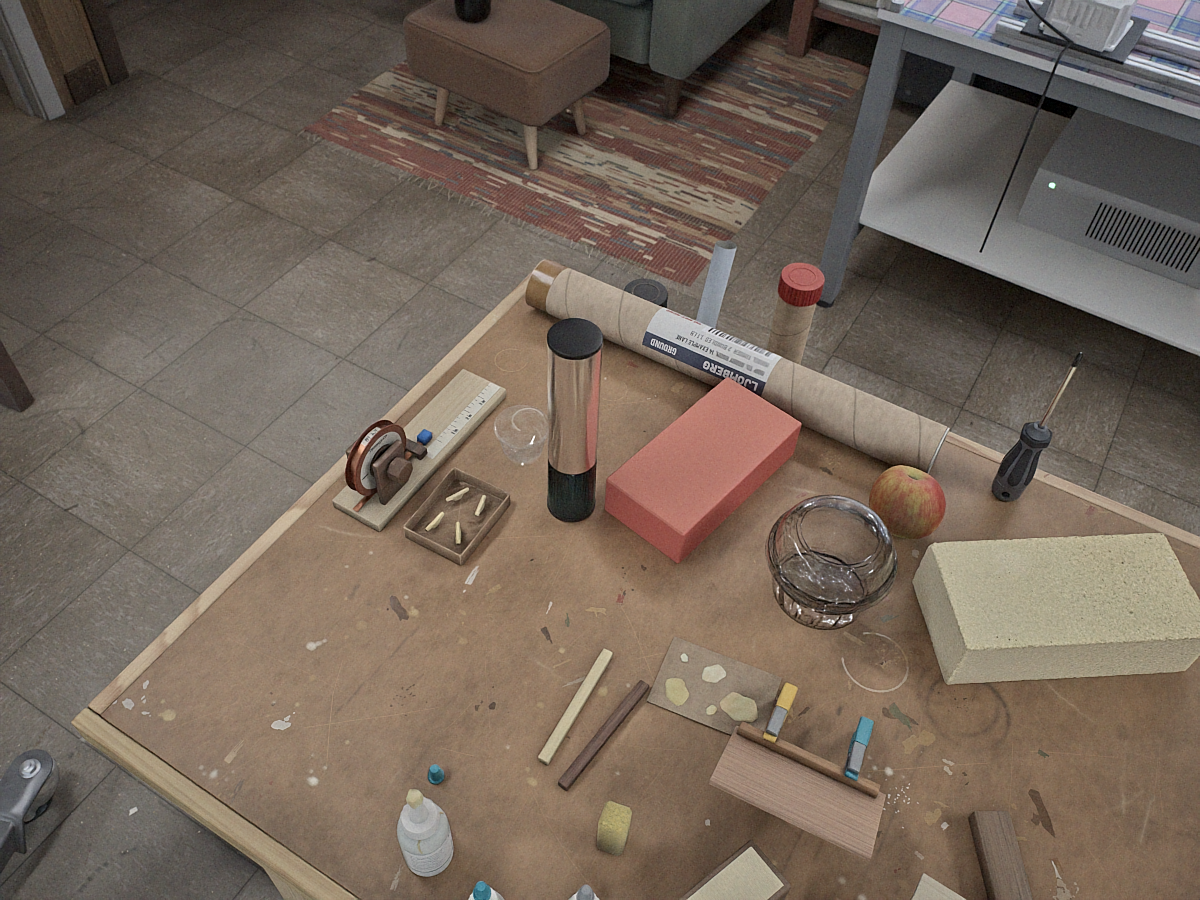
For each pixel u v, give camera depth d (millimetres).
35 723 1668
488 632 943
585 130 2835
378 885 794
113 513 1947
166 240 2483
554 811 837
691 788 853
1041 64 1768
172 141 2757
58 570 1860
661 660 930
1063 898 805
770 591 983
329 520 1020
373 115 2864
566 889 797
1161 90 1699
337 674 910
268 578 973
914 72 2861
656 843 822
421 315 2339
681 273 2461
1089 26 1695
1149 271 2158
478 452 1085
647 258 2495
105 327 2278
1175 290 2120
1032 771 873
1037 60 1768
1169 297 2105
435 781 847
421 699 897
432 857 766
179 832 1561
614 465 1079
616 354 1189
